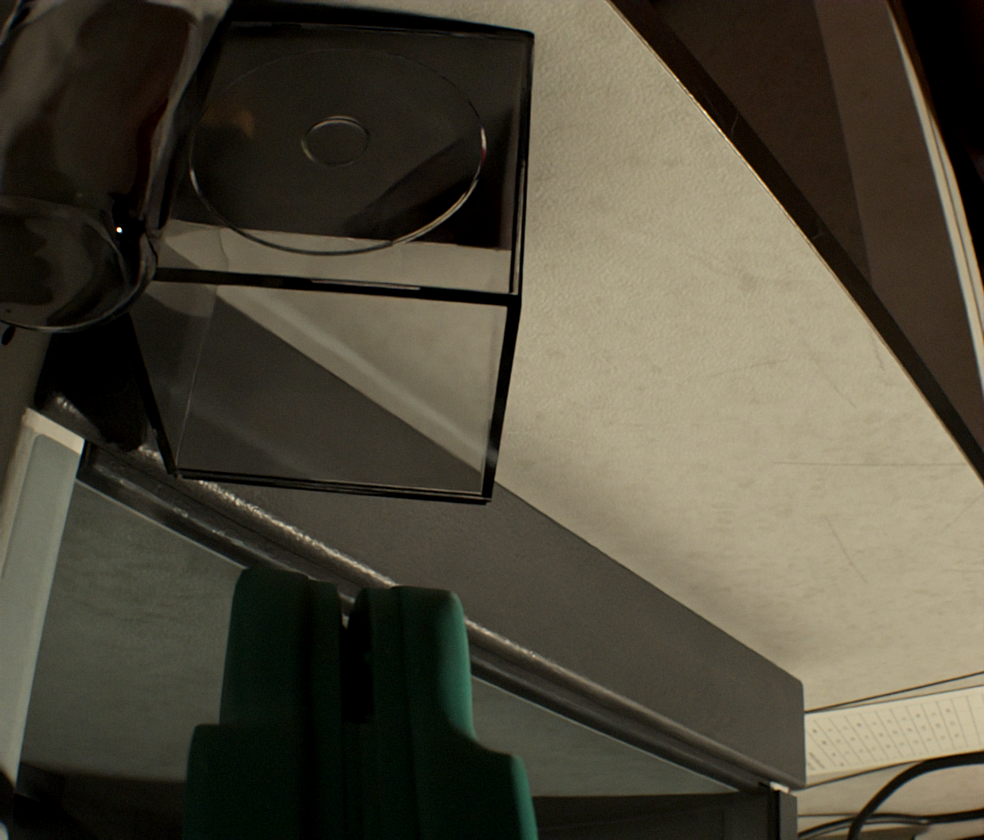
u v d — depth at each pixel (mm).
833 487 418
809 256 309
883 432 384
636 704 428
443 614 122
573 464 412
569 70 258
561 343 350
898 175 738
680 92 261
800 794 832
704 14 1096
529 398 377
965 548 459
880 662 577
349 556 327
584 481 422
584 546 429
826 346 344
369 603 122
